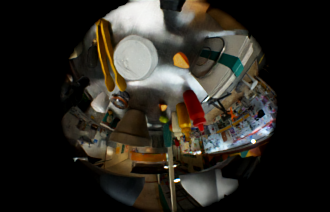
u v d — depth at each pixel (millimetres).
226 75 67
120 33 59
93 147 727
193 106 186
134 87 215
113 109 324
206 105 1940
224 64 65
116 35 59
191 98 208
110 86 161
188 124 231
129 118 262
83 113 434
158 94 257
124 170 1350
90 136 641
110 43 65
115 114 380
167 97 276
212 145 3496
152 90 238
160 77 195
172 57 143
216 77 87
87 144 506
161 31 81
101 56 74
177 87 234
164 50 125
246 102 1427
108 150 1445
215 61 83
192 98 206
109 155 1390
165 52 130
